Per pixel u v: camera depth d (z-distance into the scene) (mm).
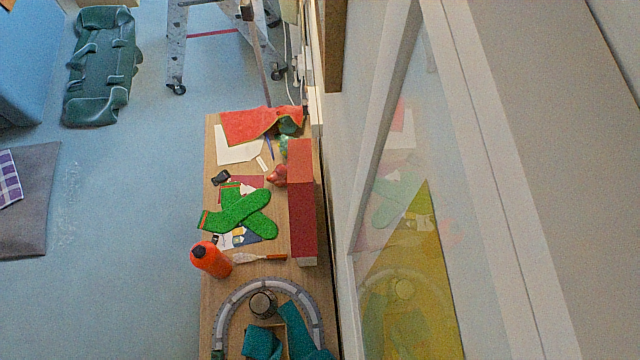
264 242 1250
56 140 2299
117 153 2259
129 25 2639
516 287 65
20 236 1994
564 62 69
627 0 66
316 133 1264
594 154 61
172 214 2107
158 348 1839
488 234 74
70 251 2030
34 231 2019
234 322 1154
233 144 1386
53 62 2418
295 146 1132
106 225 2085
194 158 2240
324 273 1209
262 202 1295
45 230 2051
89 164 2232
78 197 2151
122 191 2163
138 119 2350
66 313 1905
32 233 2012
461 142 84
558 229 57
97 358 1822
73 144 2286
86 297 1935
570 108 65
